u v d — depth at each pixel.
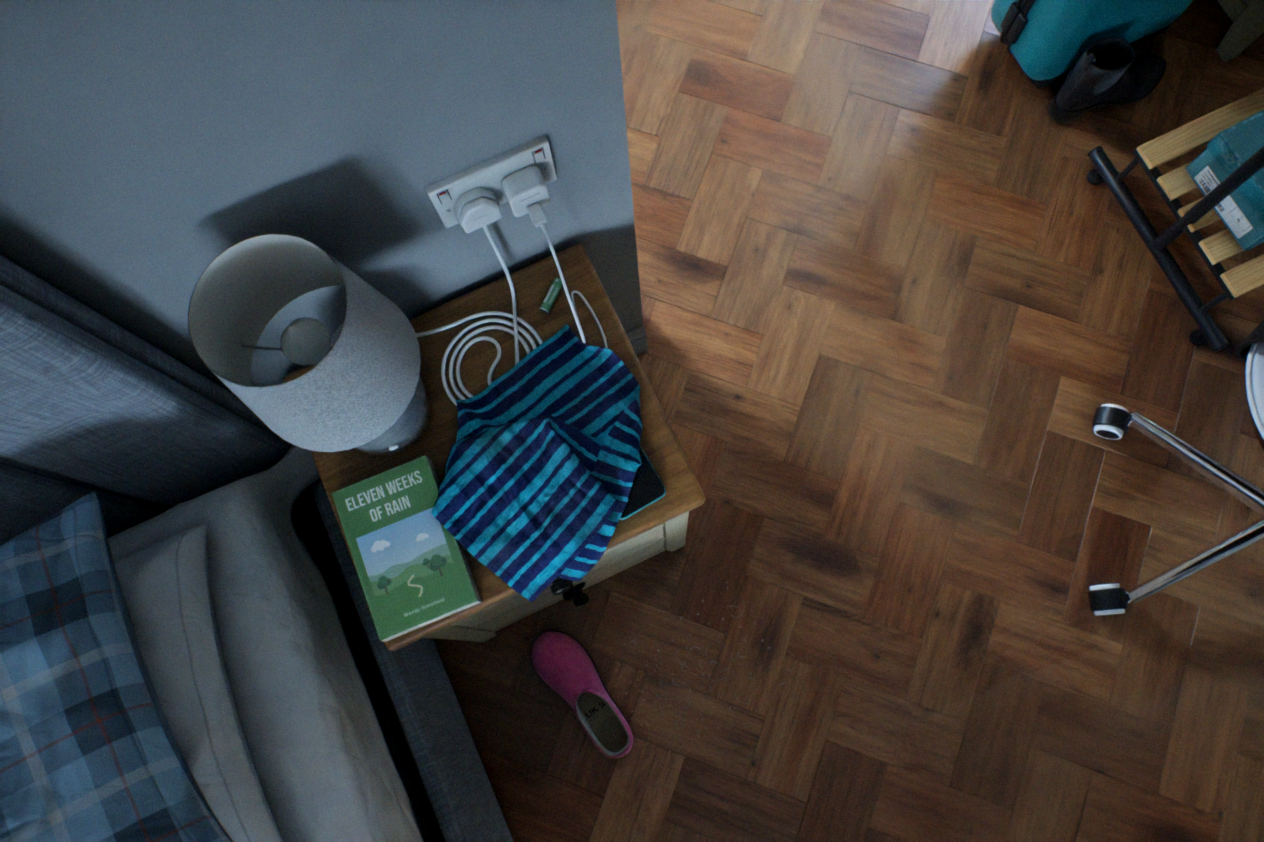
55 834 0.887
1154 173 1.739
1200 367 1.814
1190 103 1.942
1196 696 1.677
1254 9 1.838
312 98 0.827
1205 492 1.759
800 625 1.731
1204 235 1.875
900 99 1.968
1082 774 1.654
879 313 1.863
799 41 2.008
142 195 0.844
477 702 1.720
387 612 1.158
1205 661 1.690
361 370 0.926
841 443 1.806
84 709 0.921
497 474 1.188
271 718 1.135
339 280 1.054
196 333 0.895
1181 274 1.797
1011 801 1.649
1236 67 1.957
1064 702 1.683
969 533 1.758
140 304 0.994
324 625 1.292
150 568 1.087
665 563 1.766
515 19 0.850
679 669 1.721
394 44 0.812
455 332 1.270
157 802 0.912
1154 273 1.861
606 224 1.309
